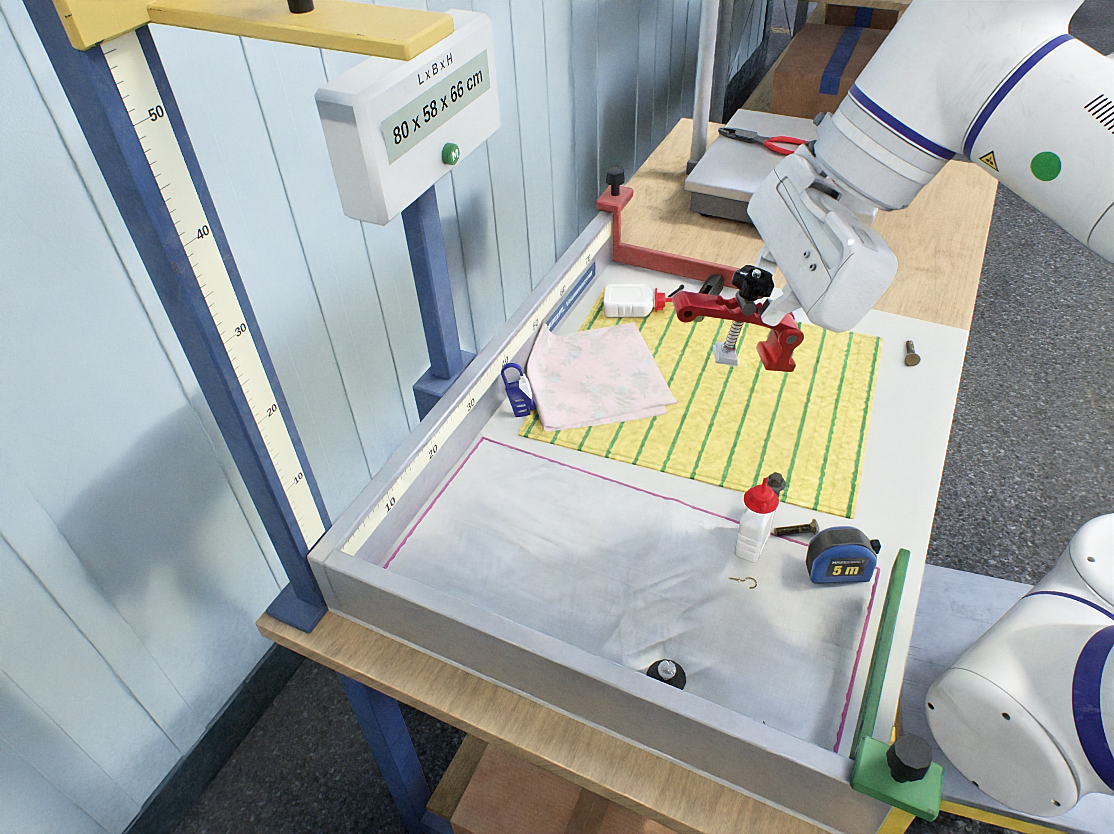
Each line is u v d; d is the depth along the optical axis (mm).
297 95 1362
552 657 816
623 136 2776
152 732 1466
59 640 1226
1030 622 854
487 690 913
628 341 1326
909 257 1507
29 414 1082
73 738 1303
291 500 871
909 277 1461
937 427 1168
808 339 1319
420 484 1072
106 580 1276
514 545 1043
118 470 1239
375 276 1692
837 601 964
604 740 866
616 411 1201
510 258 2236
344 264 1598
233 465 1458
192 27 546
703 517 1064
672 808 813
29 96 971
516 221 2221
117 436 1220
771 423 1182
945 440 1149
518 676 874
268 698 1749
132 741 1426
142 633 1377
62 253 1062
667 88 3052
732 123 1757
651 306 1367
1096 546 889
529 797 1273
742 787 810
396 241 1736
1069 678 751
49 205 1029
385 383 1848
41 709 1224
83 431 1165
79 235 1077
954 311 1384
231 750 1679
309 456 1655
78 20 514
